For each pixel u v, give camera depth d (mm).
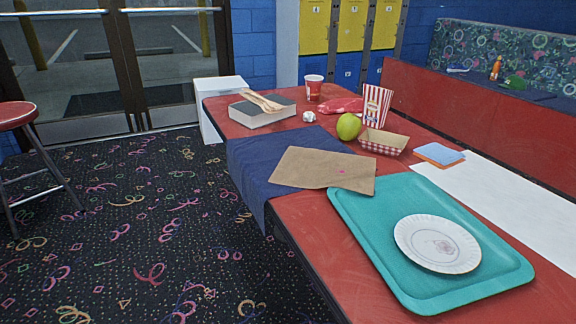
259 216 898
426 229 736
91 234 1726
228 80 2689
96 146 2614
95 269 1521
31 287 1420
